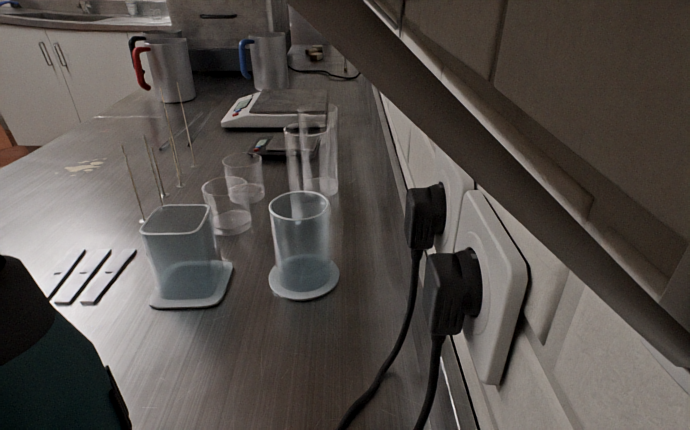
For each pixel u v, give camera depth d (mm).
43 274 510
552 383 176
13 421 219
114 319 445
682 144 105
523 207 71
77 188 705
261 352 407
